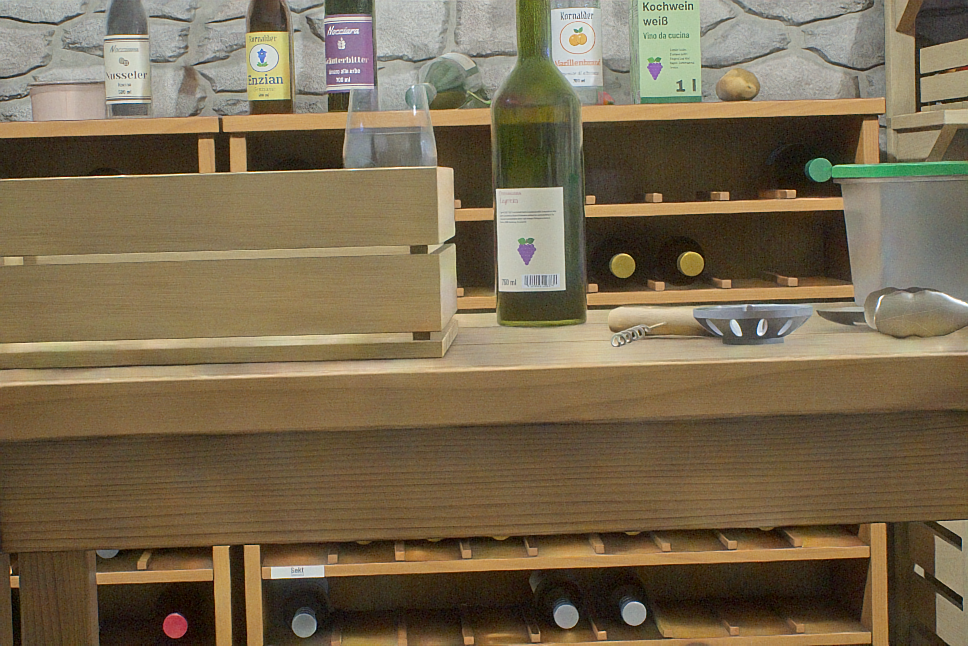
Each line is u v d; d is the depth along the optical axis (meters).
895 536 3.832
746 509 1.649
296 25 3.764
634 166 3.781
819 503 1.650
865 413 1.596
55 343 1.747
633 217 3.786
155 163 3.750
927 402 1.594
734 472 1.647
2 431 1.570
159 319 1.661
